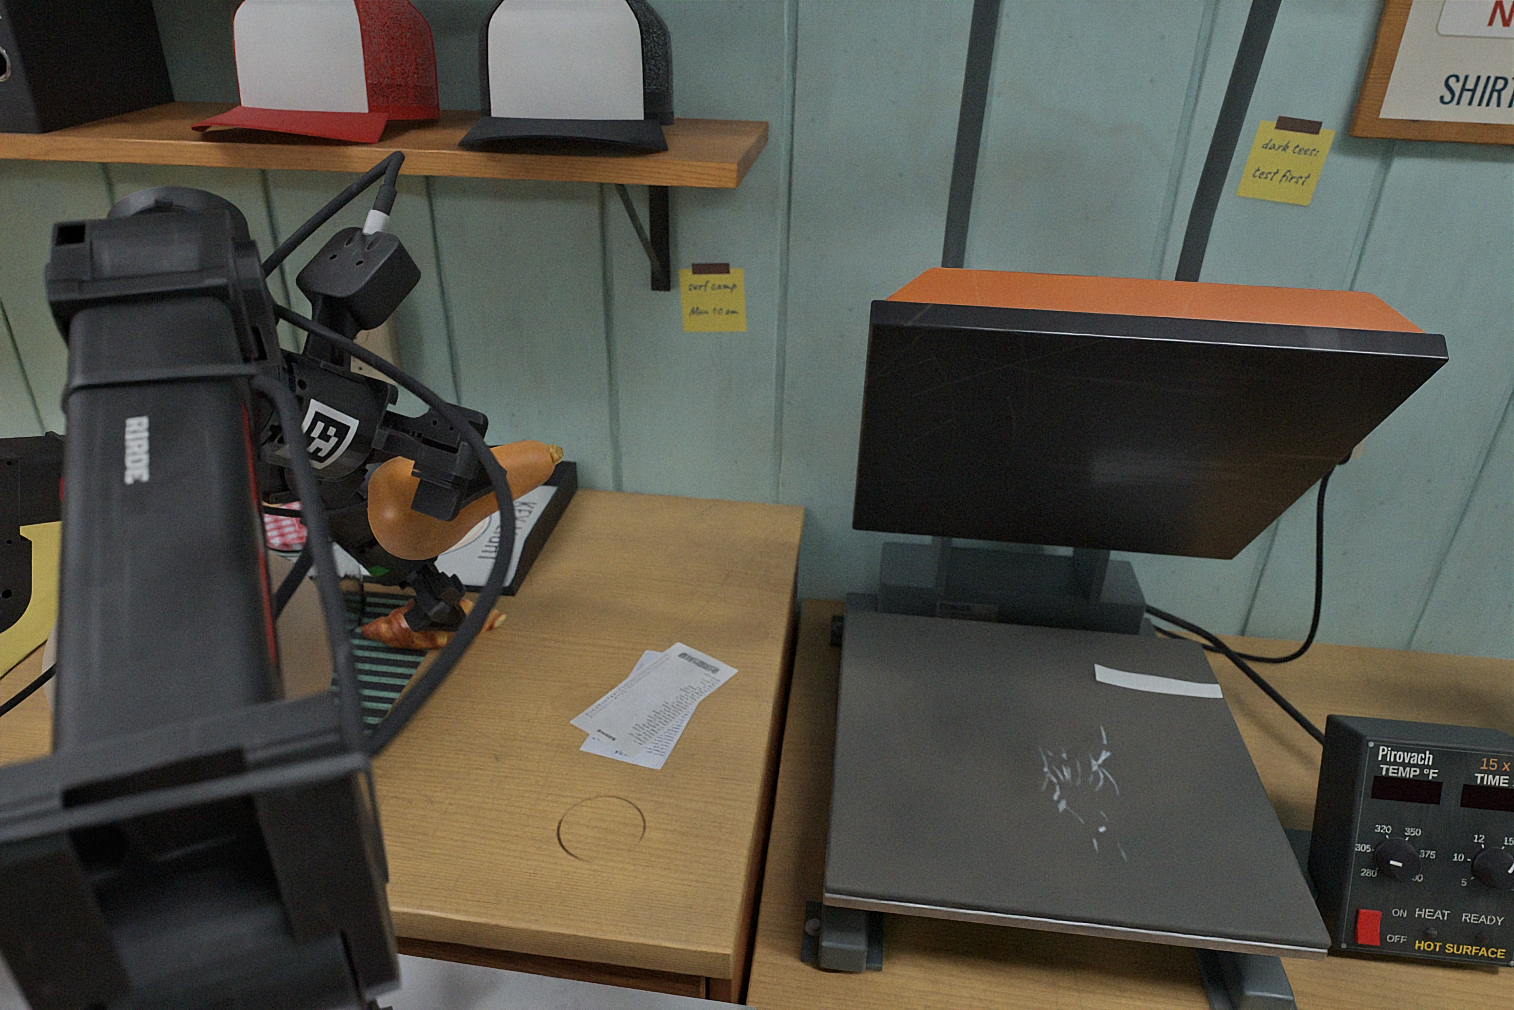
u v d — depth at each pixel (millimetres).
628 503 1268
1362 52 959
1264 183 1025
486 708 921
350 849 264
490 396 1259
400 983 305
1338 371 674
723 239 1127
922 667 1016
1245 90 844
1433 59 937
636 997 666
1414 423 1125
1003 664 1023
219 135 920
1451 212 1016
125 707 254
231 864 286
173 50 1103
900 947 868
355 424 513
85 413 318
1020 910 762
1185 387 714
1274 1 798
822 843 969
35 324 1294
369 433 523
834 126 1054
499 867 762
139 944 267
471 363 1241
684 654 997
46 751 859
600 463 1285
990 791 866
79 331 343
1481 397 1101
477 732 893
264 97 902
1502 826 827
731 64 1038
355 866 268
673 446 1260
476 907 729
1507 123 955
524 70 864
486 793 829
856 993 828
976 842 816
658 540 1190
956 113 1033
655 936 711
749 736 896
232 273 382
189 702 257
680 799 827
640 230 1021
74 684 256
